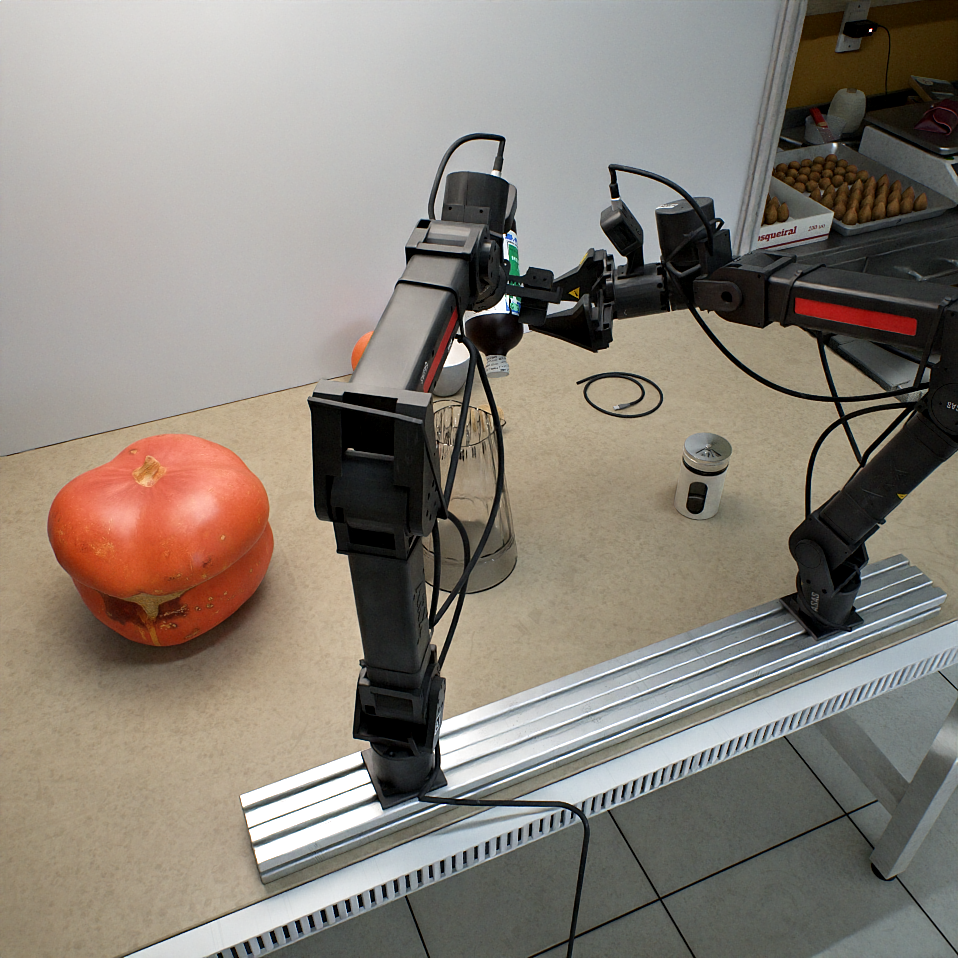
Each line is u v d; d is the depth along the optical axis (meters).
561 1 1.338
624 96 1.471
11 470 1.387
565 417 1.482
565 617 1.161
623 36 1.409
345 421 0.694
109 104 1.181
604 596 1.188
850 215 1.997
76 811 0.962
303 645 1.129
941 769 1.568
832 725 1.824
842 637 1.087
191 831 0.945
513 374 1.576
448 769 0.956
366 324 1.532
